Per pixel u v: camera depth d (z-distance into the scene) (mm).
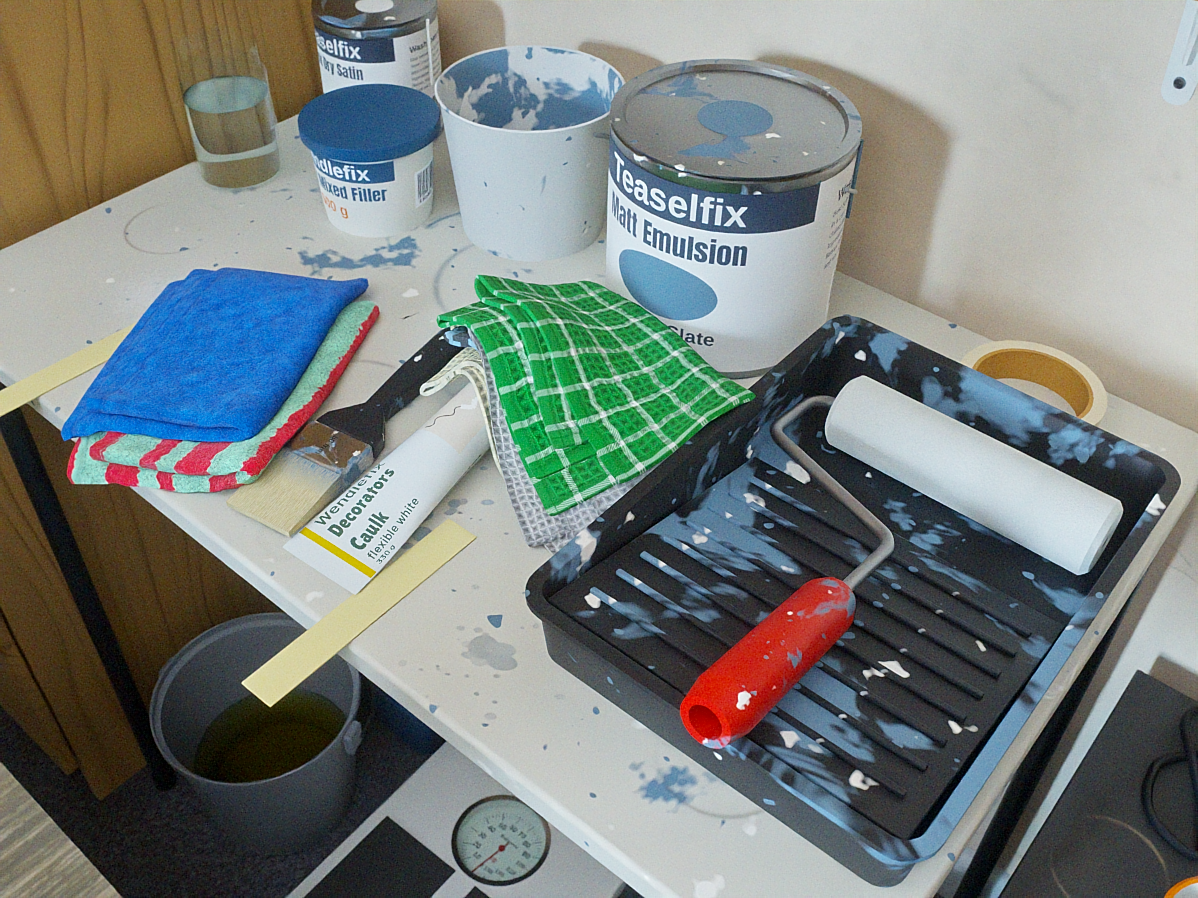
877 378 801
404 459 728
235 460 717
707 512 703
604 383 744
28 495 1049
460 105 935
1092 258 810
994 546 714
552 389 732
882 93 850
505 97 964
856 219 923
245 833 1280
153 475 738
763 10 878
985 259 866
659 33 954
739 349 812
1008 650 635
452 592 685
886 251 920
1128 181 764
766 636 562
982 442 709
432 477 721
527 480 725
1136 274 794
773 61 896
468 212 929
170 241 945
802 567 673
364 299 893
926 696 597
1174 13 692
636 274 805
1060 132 777
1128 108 740
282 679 636
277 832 1275
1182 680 948
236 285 850
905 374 784
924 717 588
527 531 709
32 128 931
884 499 742
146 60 983
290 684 633
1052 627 661
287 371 781
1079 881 792
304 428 762
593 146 877
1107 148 762
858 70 853
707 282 776
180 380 771
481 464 763
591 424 724
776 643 558
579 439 722
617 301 818
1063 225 811
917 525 726
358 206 933
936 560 697
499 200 894
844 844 545
